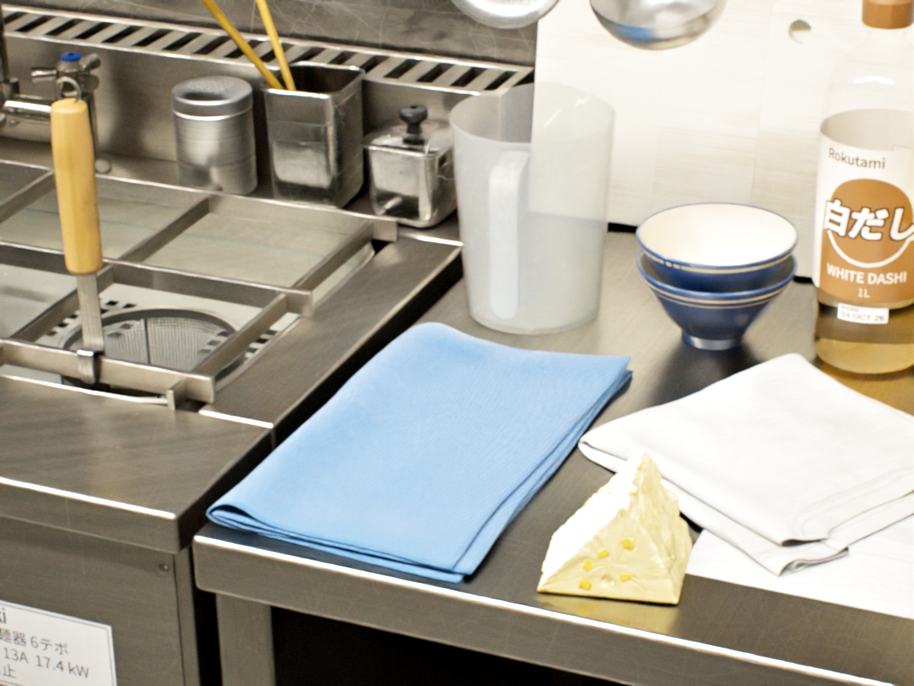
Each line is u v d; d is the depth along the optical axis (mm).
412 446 1522
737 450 1498
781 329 1683
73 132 1543
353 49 1973
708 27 1512
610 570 1349
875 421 1531
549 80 1853
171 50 2048
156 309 1760
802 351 1650
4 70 1990
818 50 1727
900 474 1467
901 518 1429
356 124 1894
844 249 1574
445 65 1942
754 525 1406
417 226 1863
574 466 1504
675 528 1380
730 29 1765
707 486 1442
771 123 1750
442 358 1631
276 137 1876
